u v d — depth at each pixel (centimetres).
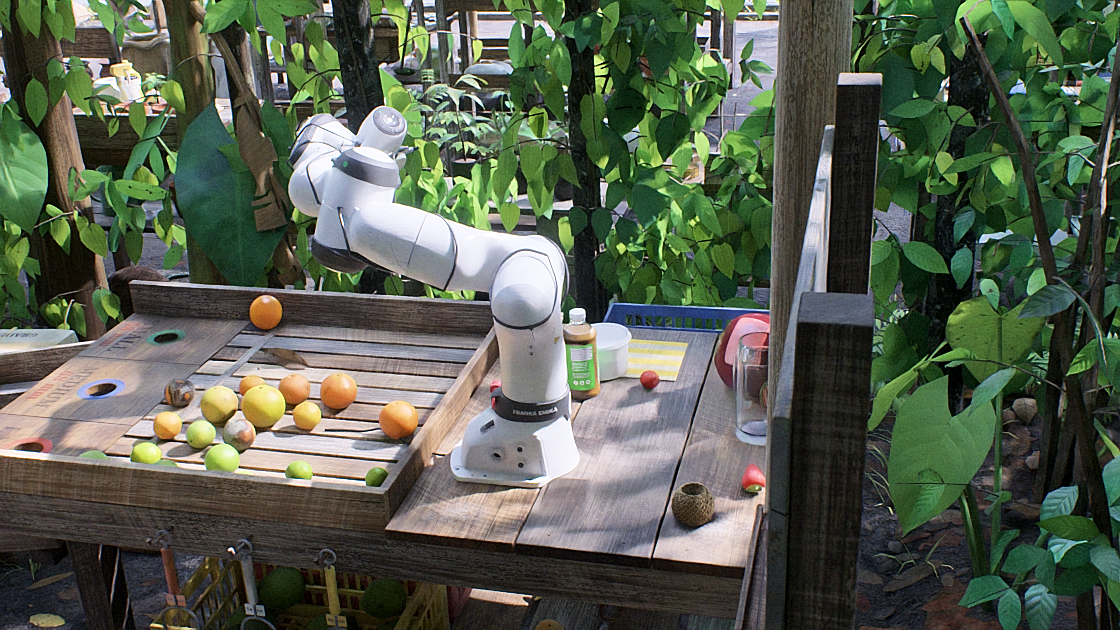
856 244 133.7
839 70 136.1
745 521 195.1
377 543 202.2
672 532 193.2
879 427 385.6
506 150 365.0
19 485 217.1
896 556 319.8
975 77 327.4
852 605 80.3
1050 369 321.3
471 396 240.3
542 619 259.9
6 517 221.1
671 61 356.0
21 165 404.2
